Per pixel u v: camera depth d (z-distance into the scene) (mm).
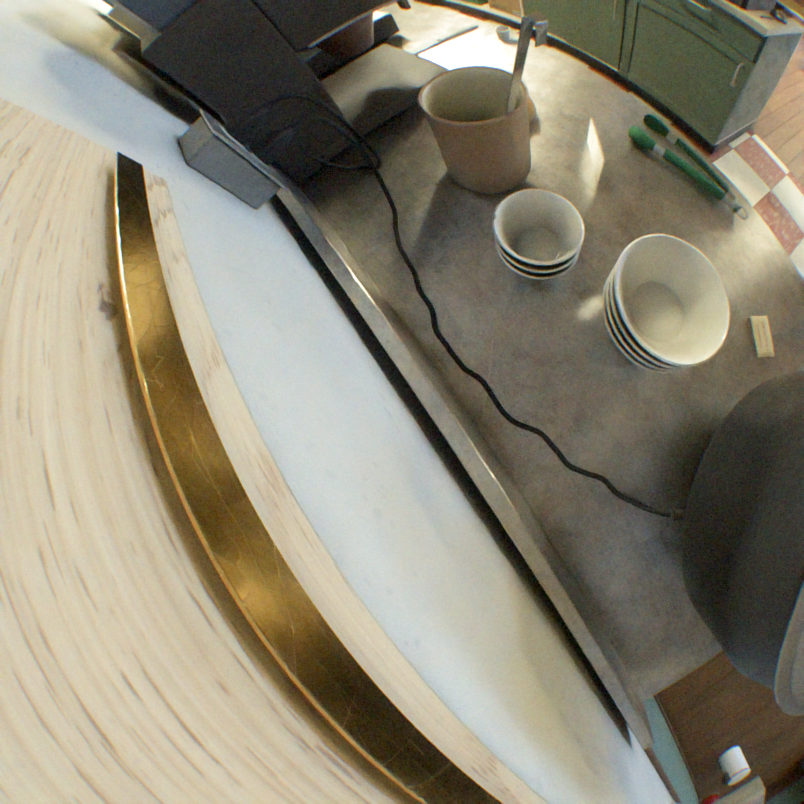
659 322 312
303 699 53
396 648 89
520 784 67
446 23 476
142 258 81
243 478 87
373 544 156
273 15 217
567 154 405
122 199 83
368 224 502
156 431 60
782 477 145
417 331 471
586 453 396
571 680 241
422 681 85
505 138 319
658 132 345
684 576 272
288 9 217
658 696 942
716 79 530
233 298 186
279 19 227
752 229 301
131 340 66
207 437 72
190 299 111
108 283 75
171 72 222
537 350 421
